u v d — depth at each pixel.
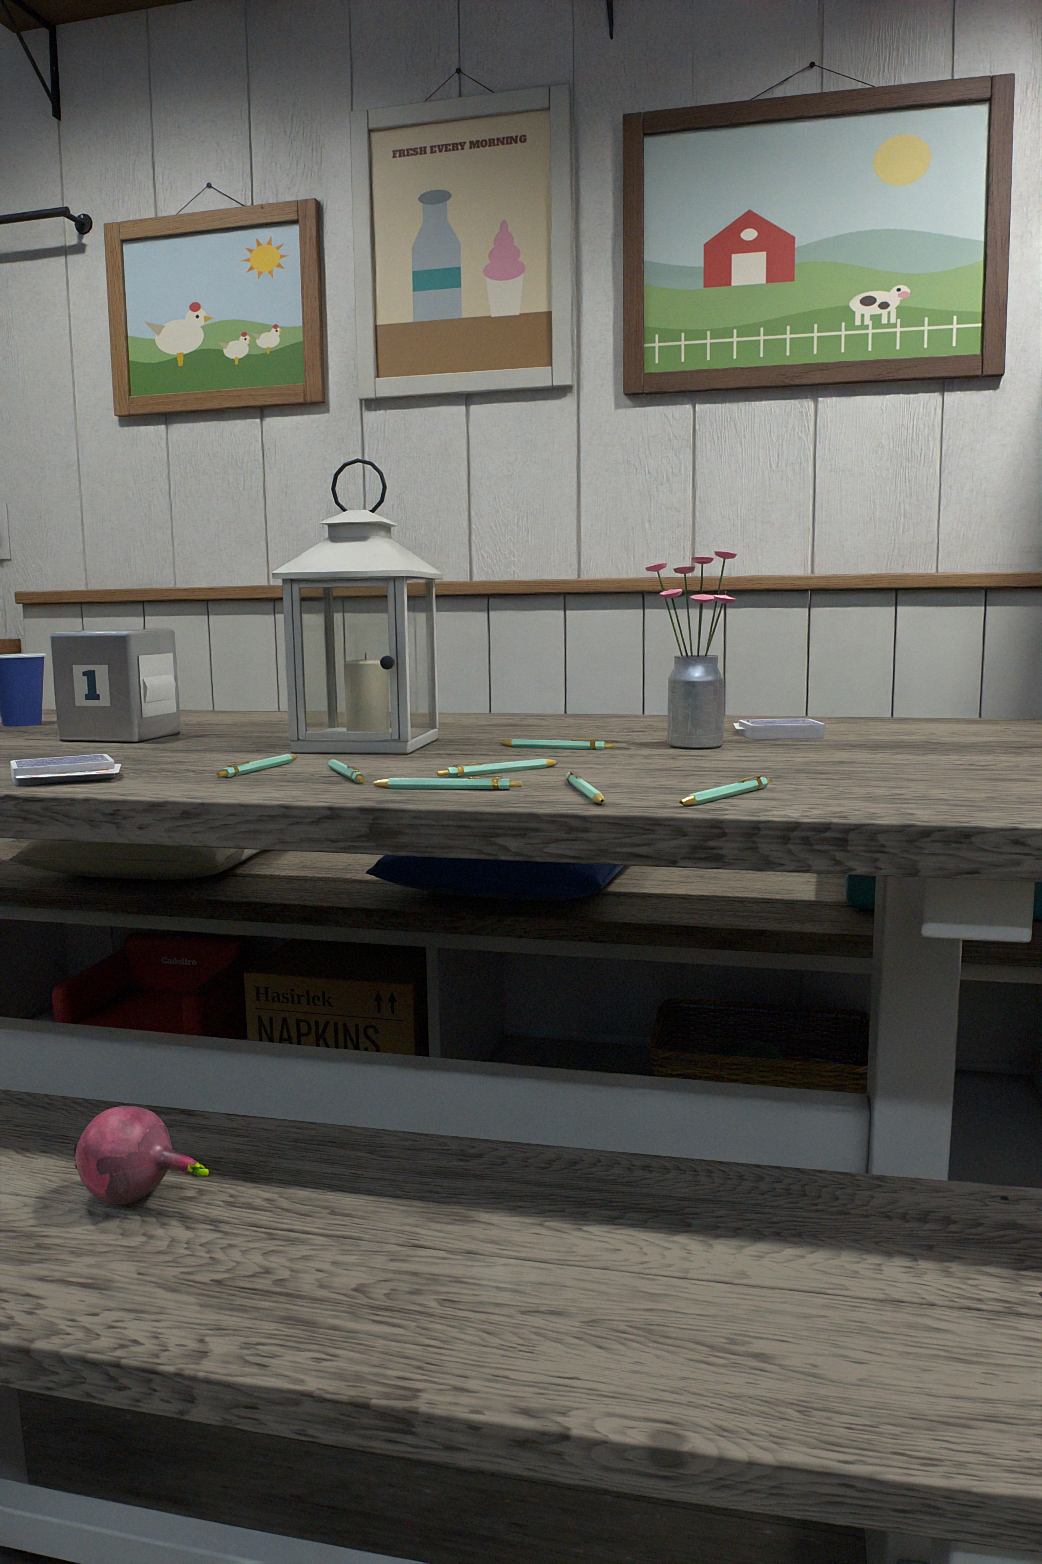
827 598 1.781
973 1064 1.873
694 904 1.608
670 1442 0.572
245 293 1.976
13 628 2.209
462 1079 1.264
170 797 0.903
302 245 1.927
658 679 1.867
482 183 1.847
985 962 1.415
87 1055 1.384
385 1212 0.801
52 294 2.077
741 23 1.722
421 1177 0.851
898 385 1.752
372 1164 0.872
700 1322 0.670
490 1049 1.964
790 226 1.744
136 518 2.106
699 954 1.544
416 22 1.840
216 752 1.193
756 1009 1.966
